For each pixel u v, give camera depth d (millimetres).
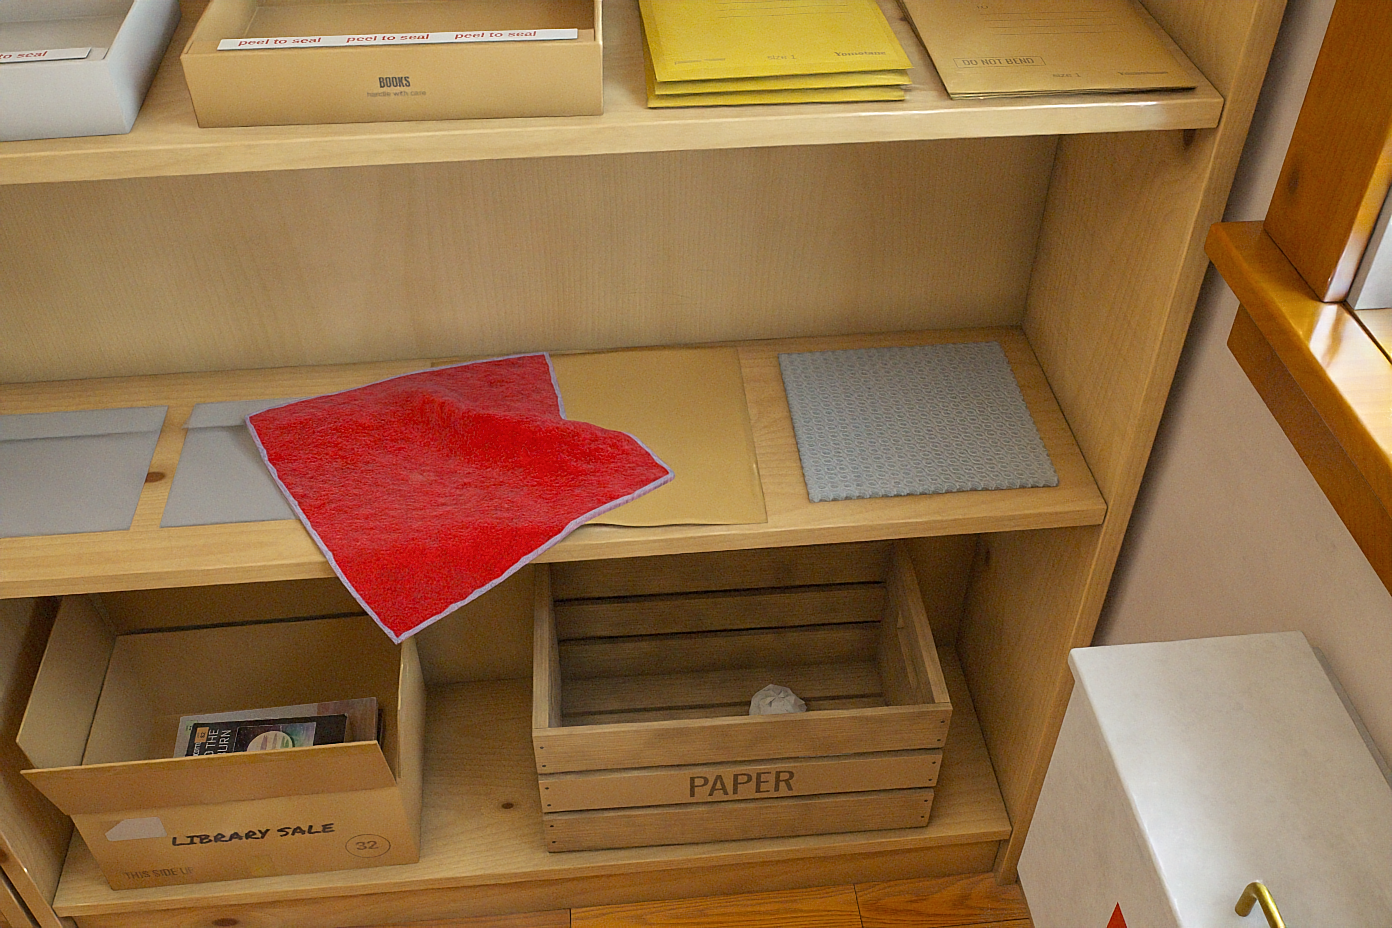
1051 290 1230
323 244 1185
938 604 1599
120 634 1498
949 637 1644
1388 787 776
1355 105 769
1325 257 812
